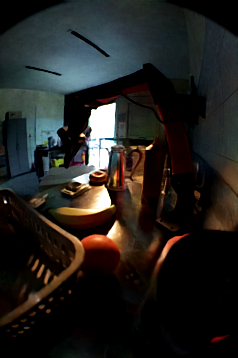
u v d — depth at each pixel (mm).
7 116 2369
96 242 180
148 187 488
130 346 64
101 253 168
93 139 8557
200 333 54
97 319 110
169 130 300
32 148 3728
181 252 104
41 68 1801
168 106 272
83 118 422
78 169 1989
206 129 760
